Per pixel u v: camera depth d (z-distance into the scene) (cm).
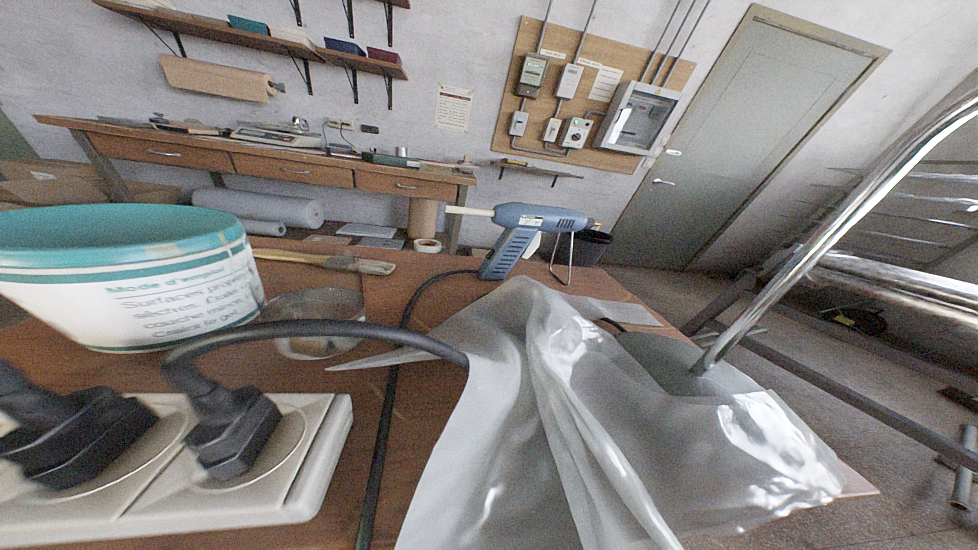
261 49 135.0
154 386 16.3
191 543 10.6
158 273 15.5
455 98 157.6
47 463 8.5
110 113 148.0
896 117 188.1
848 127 189.8
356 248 41.1
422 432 16.2
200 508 9.3
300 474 10.7
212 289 18.4
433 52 143.1
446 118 163.9
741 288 124.6
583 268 48.7
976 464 77.8
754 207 228.2
